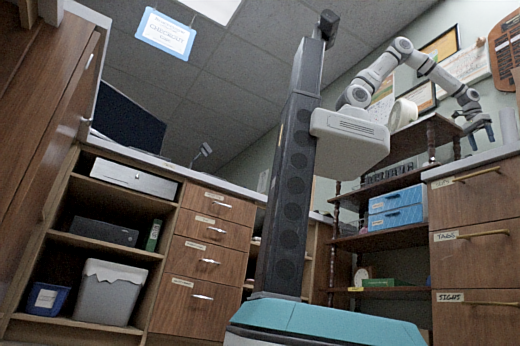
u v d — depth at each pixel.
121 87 3.923
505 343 1.011
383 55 1.466
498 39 1.839
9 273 0.927
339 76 3.216
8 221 0.717
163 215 2.021
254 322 0.819
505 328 1.024
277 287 0.956
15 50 0.790
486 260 1.134
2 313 1.290
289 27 2.787
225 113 4.090
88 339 1.497
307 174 1.109
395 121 2.038
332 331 0.814
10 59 0.780
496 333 1.040
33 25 0.826
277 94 3.608
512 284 1.046
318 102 1.226
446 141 1.890
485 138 1.748
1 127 0.756
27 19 0.787
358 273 2.001
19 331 1.392
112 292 1.611
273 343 0.771
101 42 0.996
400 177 1.756
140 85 3.833
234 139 4.638
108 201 1.922
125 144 2.031
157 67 3.501
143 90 3.912
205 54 3.223
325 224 2.259
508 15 1.835
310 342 0.780
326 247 2.209
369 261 2.152
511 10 1.861
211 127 4.438
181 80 3.638
